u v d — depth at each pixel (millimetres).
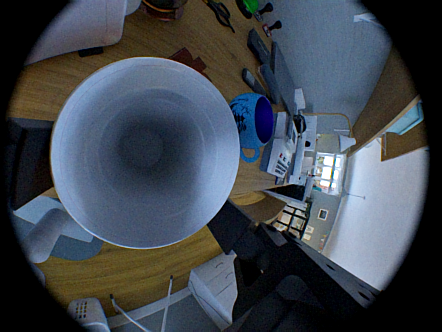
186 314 790
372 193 1409
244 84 232
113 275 573
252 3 165
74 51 51
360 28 135
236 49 200
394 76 141
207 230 1283
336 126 805
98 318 288
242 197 1718
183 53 122
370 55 187
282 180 532
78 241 287
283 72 361
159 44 106
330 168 3961
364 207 1595
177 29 114
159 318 663
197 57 134
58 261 311
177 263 1027
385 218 835
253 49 226
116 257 608
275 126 313
